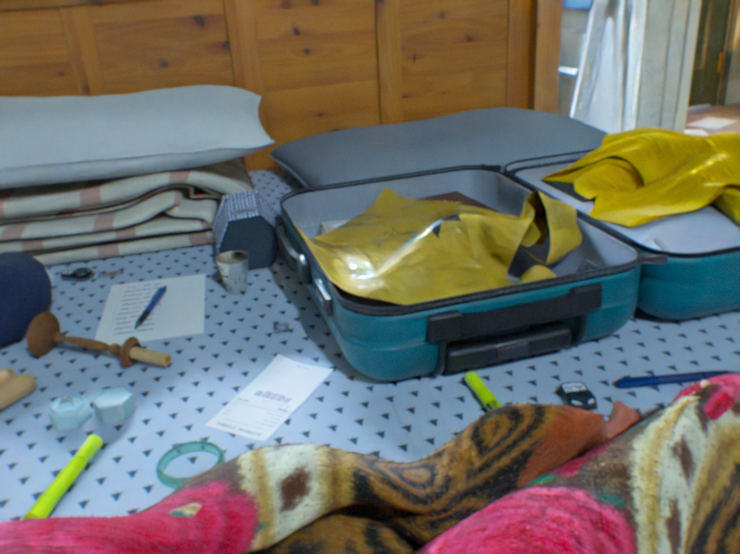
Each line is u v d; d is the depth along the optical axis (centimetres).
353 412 82.0
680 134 118.4
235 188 130.0
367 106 184.8
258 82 174.1
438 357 83.2
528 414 57.1
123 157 119.6
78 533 49.5
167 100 130.6
